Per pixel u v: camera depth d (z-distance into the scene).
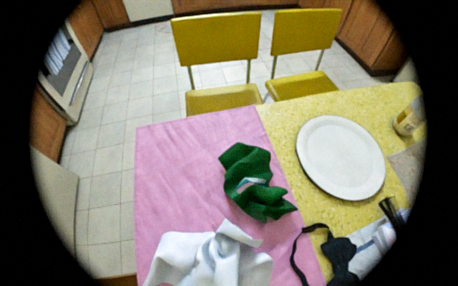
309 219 0.331
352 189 0.353
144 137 0.434
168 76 1.680
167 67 1.757
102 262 0.847
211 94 0.898
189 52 0.754
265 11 2.515
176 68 1.746
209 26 0.684
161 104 1.482
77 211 0.997
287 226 0.325
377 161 0.385
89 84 1.650
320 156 0.400
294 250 0.295
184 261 0.248
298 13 0.709
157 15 2.200
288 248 0.303
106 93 1.569
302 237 0.313
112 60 1.862
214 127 0.450
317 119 0.450
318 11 0.722
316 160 0.394
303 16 0.725
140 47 1.985
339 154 0.402
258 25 0.711
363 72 1.744
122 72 1.733
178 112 1.433
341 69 1.757
